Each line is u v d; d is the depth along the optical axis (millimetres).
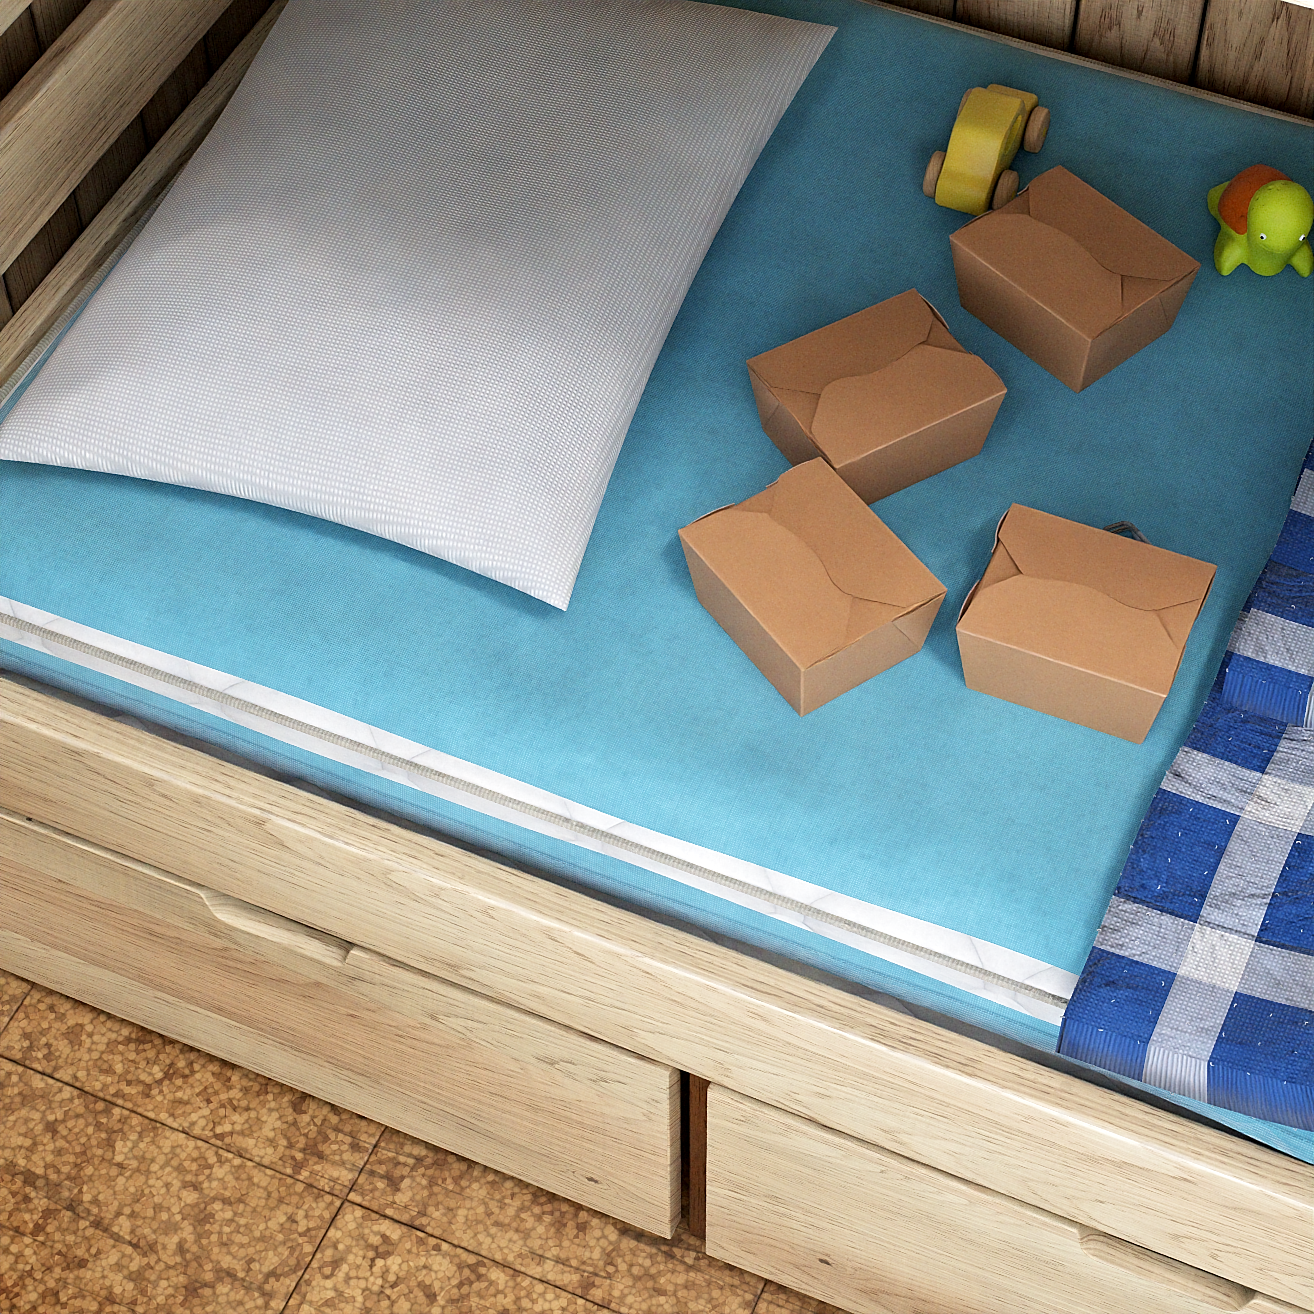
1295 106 2048
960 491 1738
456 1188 1926
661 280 1754
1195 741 1570
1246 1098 1443
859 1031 1557
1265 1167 1501
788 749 1608
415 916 1670
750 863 1573
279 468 1664
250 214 1746
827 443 1675
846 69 1992
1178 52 2056
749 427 1774
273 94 1834
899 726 1621
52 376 1712
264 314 1696
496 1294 1875
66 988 1983
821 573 1605
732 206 1905
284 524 1723
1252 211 1791
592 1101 1756
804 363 1718
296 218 1739
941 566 1699
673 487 1741
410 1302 1872
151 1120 1961
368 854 1637
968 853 1557
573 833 1608
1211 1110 1519
